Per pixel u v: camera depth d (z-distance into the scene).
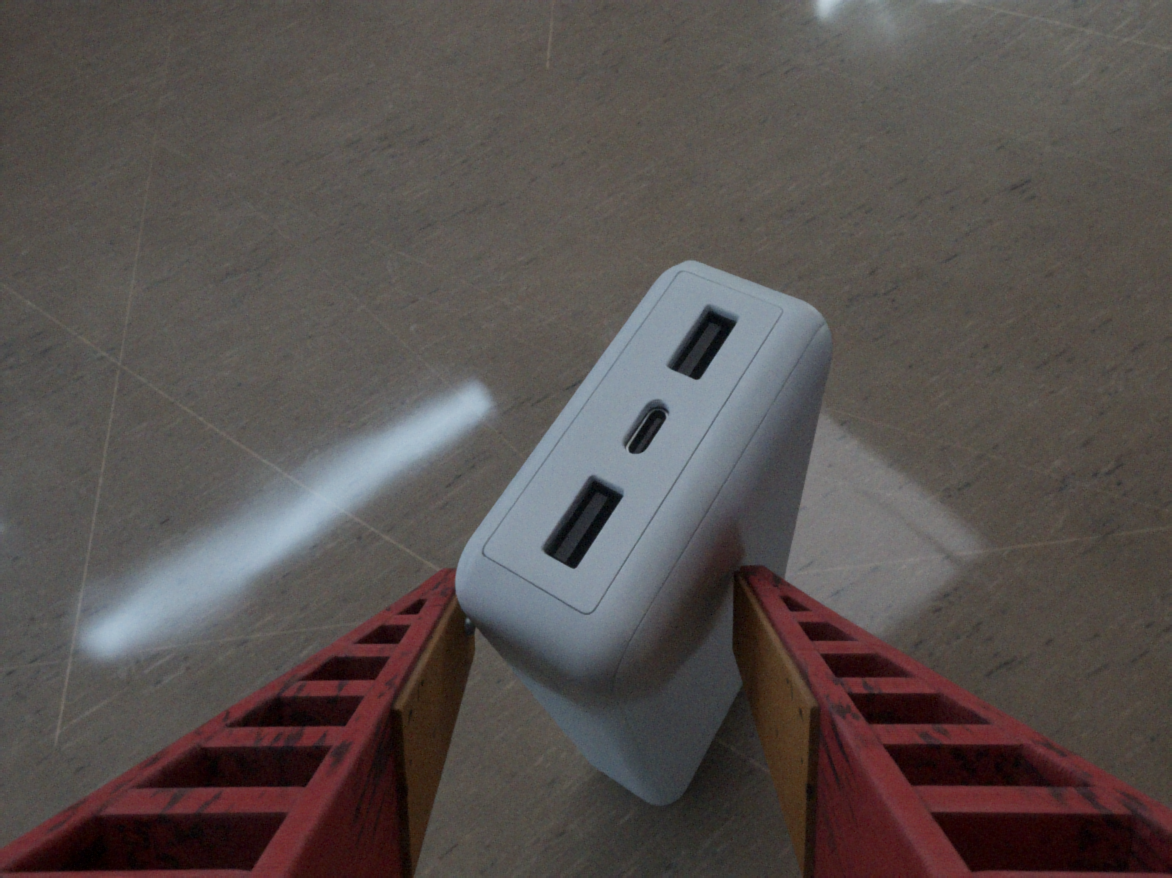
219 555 0.290
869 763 0.071
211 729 0.079
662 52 0.392
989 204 0.317
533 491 0.113
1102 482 0.256
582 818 0.230
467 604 0.111
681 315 0.124
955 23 0.371
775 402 0.117
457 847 0.231
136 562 0.294
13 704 0.273
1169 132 0.321
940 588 0.247
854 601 0.248
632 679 0.105
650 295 0.128
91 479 0.315
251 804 0.067
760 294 0.125
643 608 0.104
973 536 0.253
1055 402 0.271
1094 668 0.230
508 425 0.299
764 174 0.343
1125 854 0.065
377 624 0.108
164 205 0.391
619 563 0.106
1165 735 0.219
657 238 0.334
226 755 0.077
